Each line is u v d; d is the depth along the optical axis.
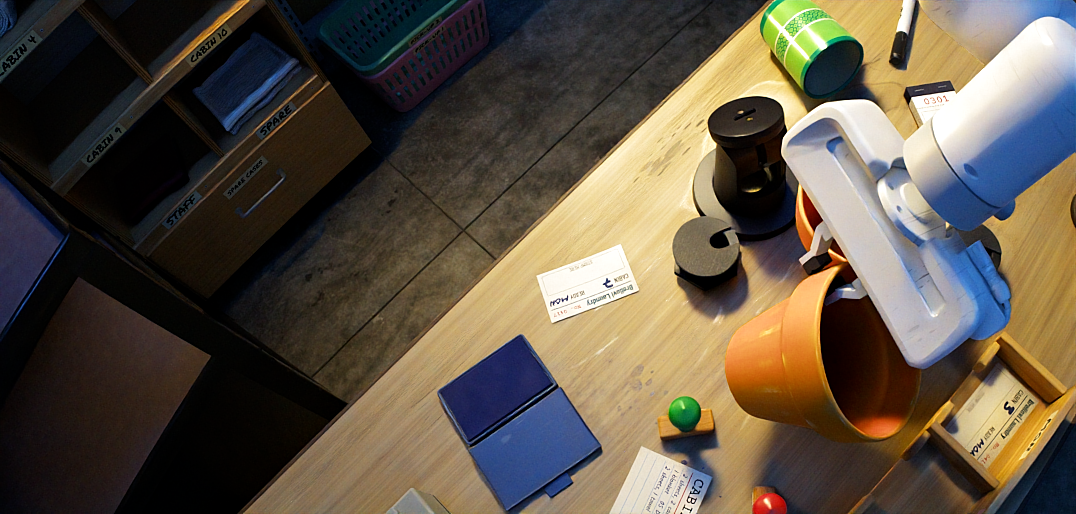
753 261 0.717
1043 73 0.305
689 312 0.708
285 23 1.588
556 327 0.734
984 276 0.393
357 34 2.170
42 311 0.785
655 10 2.149
